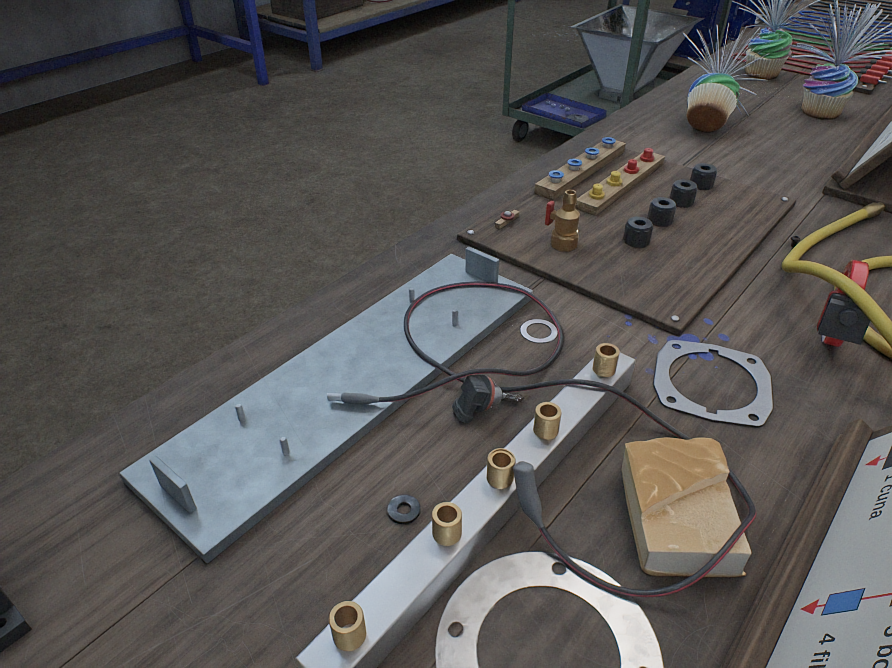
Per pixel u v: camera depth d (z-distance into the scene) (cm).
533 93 289.6
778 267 74.5
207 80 347.7
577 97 293.6
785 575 41.9
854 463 49.3
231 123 304.0
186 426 56.3
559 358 62.8
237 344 64.5
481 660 41.3
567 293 70.8
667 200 79.6
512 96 329.0
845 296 59.7
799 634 38.3
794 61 128.8
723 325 66.6
